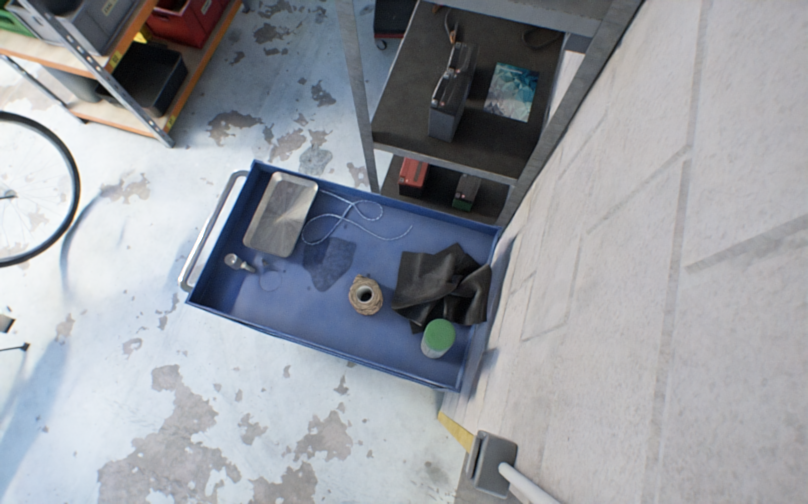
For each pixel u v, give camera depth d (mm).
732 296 228
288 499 1652
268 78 2302
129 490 1671
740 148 259
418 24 1218
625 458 284
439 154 1080
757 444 185
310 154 2146
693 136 330
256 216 1118
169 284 1939
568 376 431
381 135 1101
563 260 574
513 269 961
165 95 2049
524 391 577
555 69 1159
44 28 1622
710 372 228
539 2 607
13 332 1880
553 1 607
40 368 1828
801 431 167
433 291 1028
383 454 1698
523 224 1013
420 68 1168
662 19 465
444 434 1718
